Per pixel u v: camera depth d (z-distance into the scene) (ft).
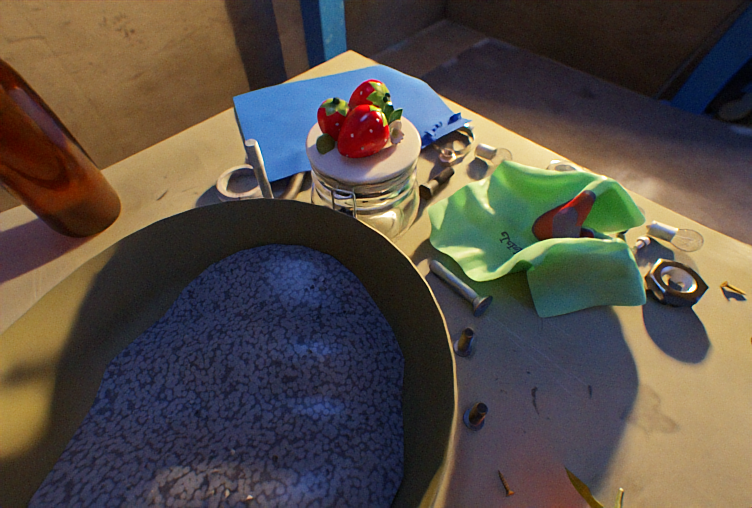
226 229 1.066
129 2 3.767
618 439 0.985
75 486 0.799
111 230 1.396
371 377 0.923
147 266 1.014
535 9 6.065
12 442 0.805
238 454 0.814
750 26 4.497
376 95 1.061
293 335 0.947
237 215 1.050
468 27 7.017
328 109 1.028
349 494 0.753
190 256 1.069
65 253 1.336
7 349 0.810
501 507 0.900
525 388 1.059
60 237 1.377
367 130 0.996
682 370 1.091
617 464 0.953
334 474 0.768
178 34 4.190
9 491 0.786
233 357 0.937
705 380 1.076
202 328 1.002
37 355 0.851
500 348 1.126
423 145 1.646
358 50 6.144
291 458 0.792
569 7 5.732
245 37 4.727
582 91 5.309
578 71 5.616
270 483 0.757
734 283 1.259
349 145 1.009
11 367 0.815
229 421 0.884
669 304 1.212
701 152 4.534
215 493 0.763
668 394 1.052
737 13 4.384
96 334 0.955
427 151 1.655
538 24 6.156
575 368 1.092
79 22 3.616
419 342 0.915
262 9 4.689
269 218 1.064
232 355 0.940
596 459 0.959
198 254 1.077
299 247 1.098
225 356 0.942
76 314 0.912
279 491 0.749
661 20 5.141
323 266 1.068
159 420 0.902
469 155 1.637
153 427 0.888
